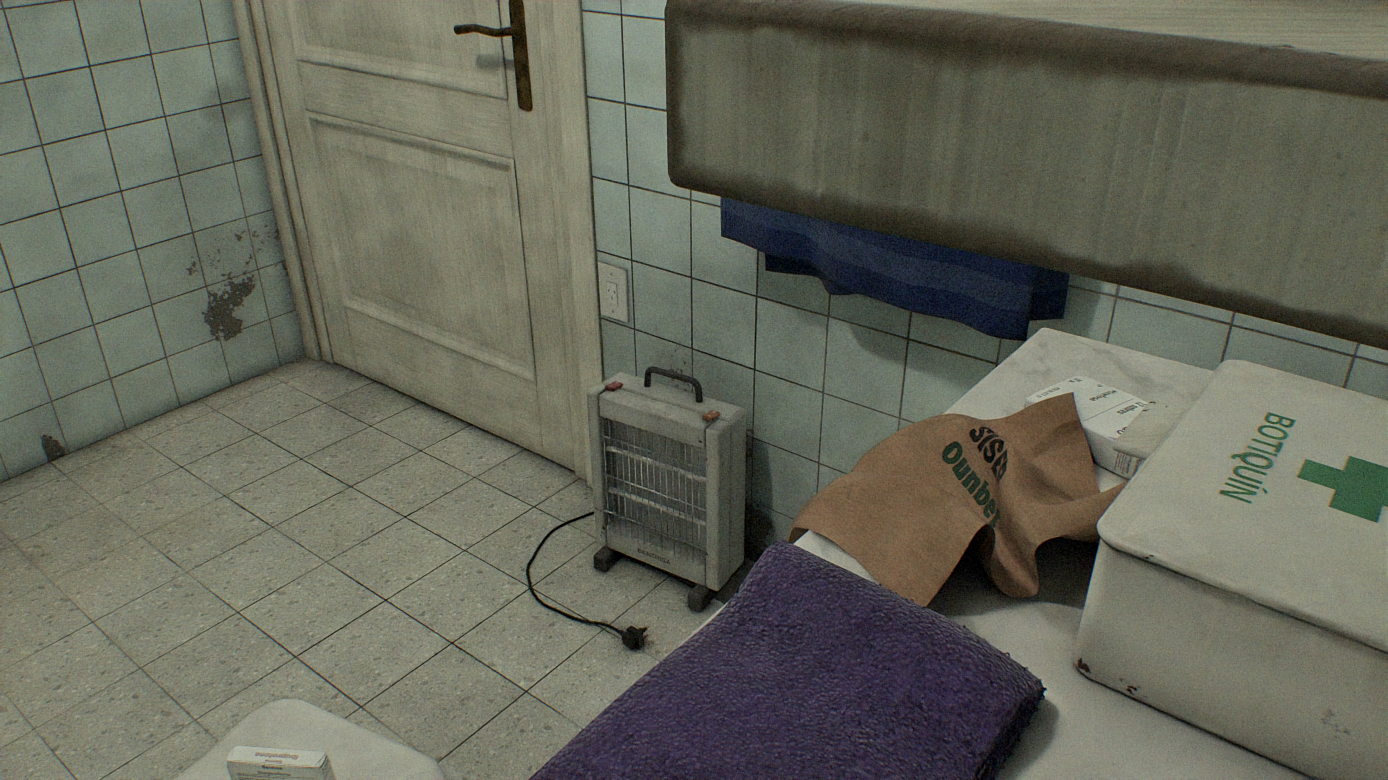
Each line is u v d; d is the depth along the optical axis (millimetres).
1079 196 89
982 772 488
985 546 599
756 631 551
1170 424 600
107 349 2487
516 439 2473
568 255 2078
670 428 1819
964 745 486
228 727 1699
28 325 2317
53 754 1640
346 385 2787
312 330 2876
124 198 2410
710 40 107
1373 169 74
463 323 2425
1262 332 1283
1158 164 84
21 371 2334
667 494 1953
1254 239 81
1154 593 501
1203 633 492
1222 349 1324
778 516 1975
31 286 2297
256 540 2164
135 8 2293
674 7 108
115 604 1980
